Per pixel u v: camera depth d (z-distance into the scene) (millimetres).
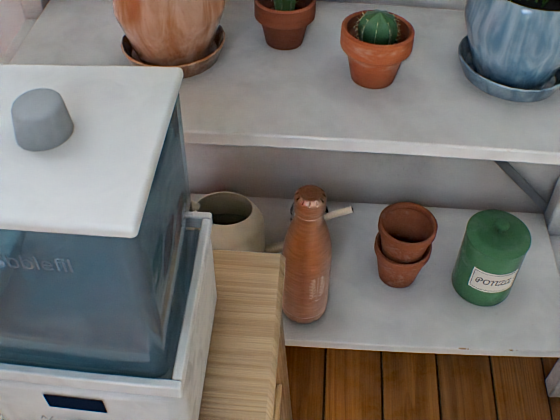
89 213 380
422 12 904
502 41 710
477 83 777
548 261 1114
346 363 1151
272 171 1198
